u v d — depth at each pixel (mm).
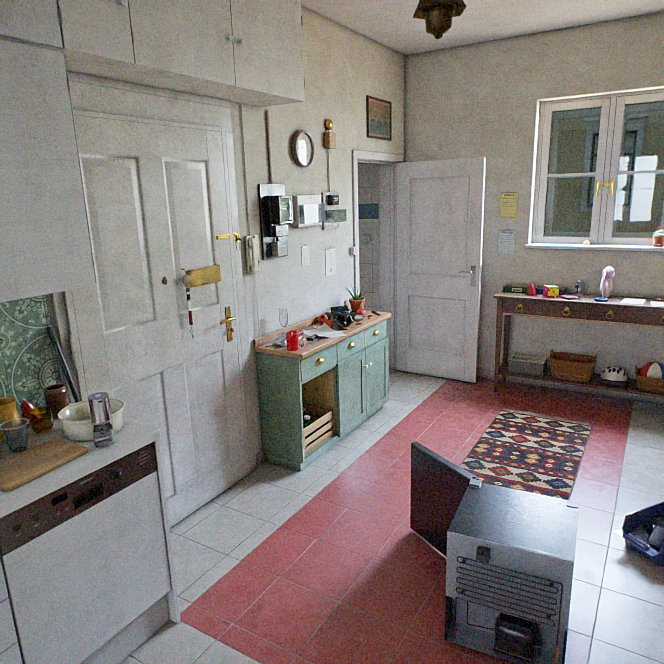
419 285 5124
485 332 5087
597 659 2071
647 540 2645
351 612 2340
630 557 2631
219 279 3081
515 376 4692
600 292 4496
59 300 2292
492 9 3701
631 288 4370
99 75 2315
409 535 2851
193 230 2884
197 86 2606
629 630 2201
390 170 5072
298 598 2430
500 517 2113
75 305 2341
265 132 3351
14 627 1688
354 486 3342
